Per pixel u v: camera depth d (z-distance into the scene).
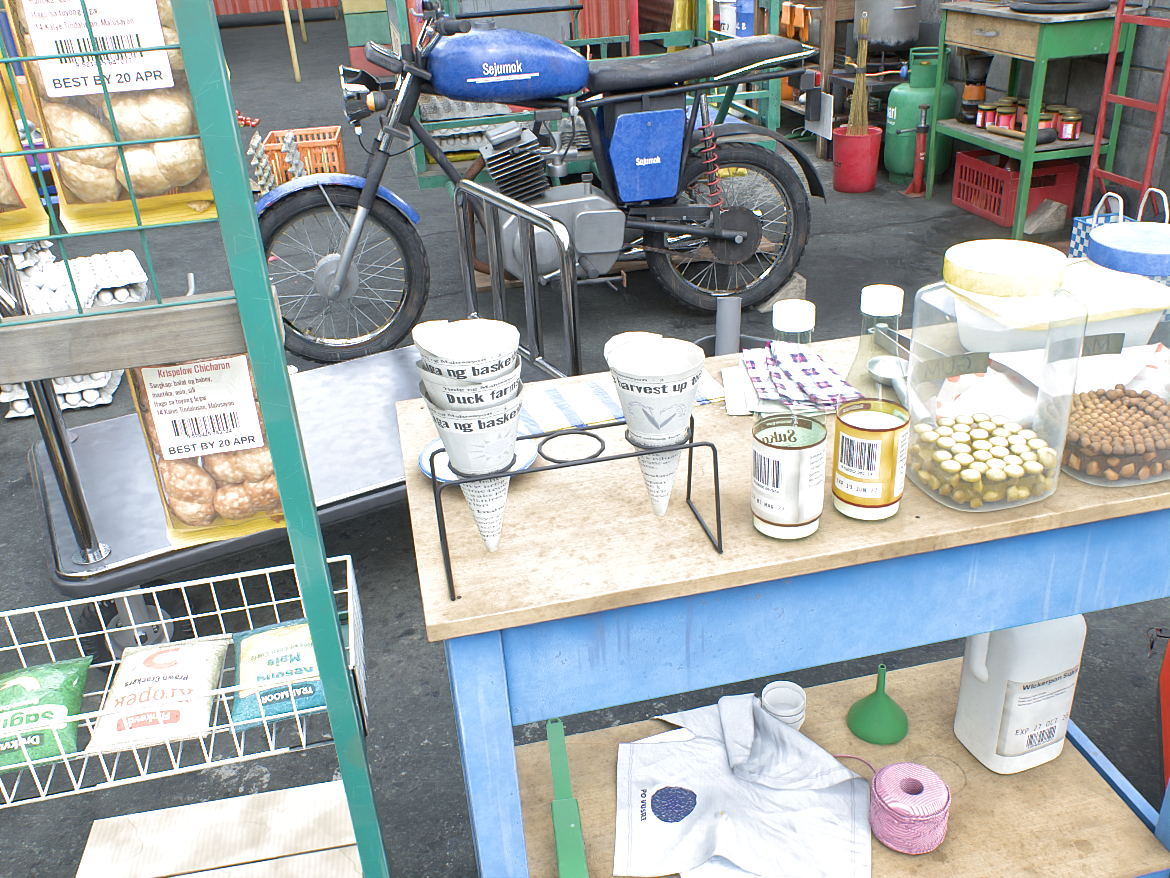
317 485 1.967
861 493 0.907
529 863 1.275
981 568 0.957
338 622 0.941
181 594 1.920
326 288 3.112
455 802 1.632
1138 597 1.020
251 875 1.285
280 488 0.857
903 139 4.707
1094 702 1.750
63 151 0.722
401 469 2.006
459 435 0.807
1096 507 0.927
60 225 5.026
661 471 0.877
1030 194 4.111
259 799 1.396
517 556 0.905
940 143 4.688
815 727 1.455
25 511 2.538
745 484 0.994
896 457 0.892
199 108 0.719
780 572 0.880
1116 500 0.932
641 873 1.250
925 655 1.880
